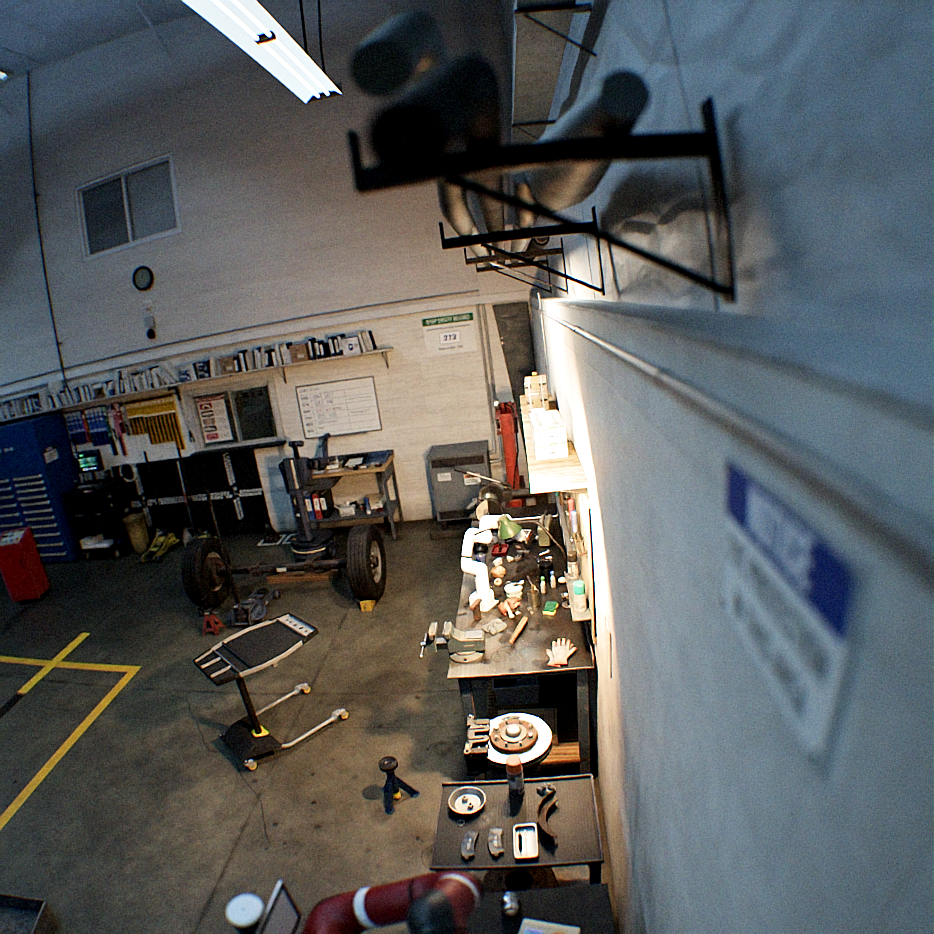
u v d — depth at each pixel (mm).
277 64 3289
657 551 1249
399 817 3057
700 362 810
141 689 4524
